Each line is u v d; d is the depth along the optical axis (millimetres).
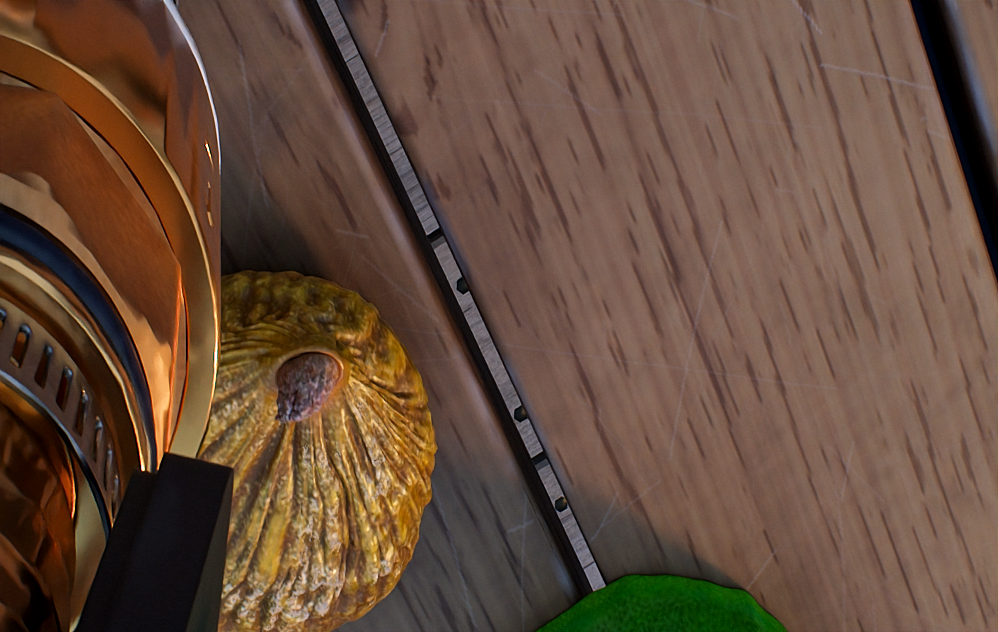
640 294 247
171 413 158
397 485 234
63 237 136
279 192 232
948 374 260
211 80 225
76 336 133
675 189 241
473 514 256
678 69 234
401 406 232
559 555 263
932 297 254
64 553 129
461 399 249
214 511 123
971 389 261
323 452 226
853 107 241
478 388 250
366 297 240
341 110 230
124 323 139
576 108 234
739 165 241
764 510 264
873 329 255
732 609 265
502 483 255
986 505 270
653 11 231
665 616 260
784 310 251
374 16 225
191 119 162
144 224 149
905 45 238
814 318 252
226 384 219
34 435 130
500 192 237
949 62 251
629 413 254
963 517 270
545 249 242
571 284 244
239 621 239
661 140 238
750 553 267
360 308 228
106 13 156
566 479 257
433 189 236
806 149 242
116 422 136
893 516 268
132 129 147
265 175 231
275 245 235
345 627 260
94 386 135
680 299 248
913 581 274
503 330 245
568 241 242
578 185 239
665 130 237
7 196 134
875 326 255
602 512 260
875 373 258
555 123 235
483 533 258
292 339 217
